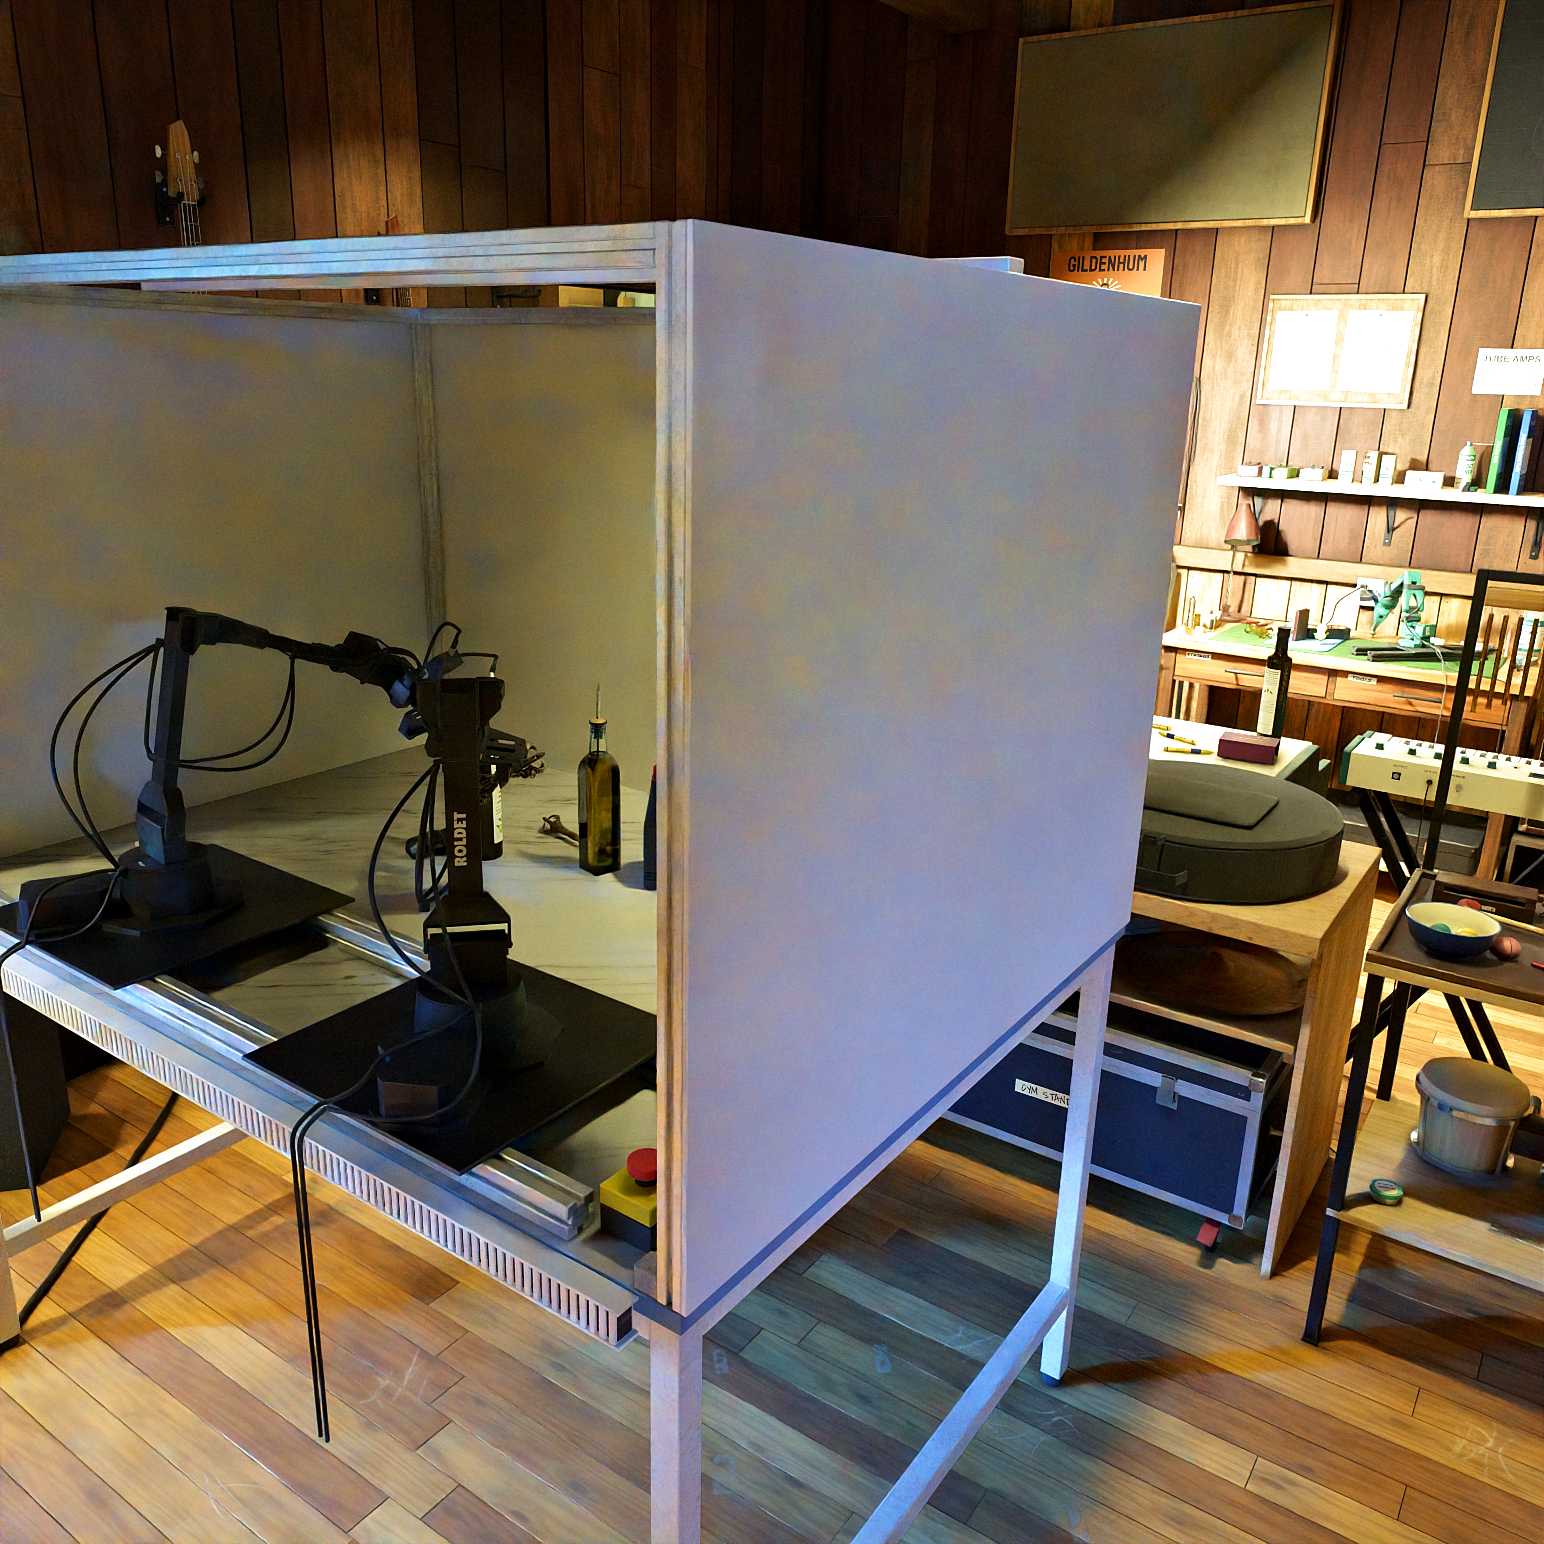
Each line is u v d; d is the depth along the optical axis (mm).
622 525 2518
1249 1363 2394
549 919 2032
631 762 2650
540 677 2749
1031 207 5215
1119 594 1757
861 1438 2203
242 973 1829
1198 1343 2440
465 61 4094
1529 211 4276
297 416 2520
